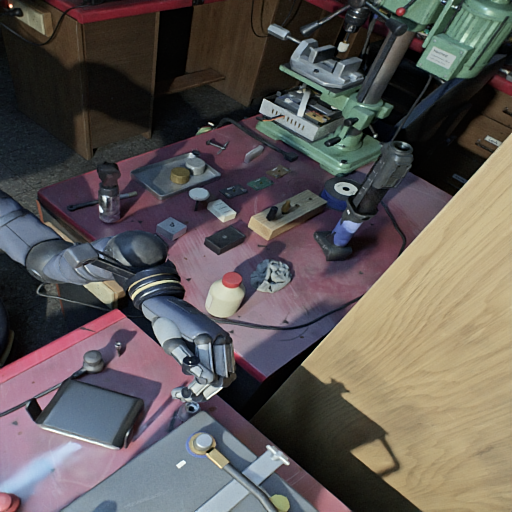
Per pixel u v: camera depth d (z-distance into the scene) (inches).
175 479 19.80
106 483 19.29
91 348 30.67
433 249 17.44
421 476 27.42
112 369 29.95
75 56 72.44
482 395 20.25
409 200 49.29
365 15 41.84
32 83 86.70
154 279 22.40
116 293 40.22
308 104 50.86
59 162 88.90
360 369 25.09
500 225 15.18
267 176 48.21
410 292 19.46
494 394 19.75
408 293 19.57
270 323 36.40
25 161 87.62
